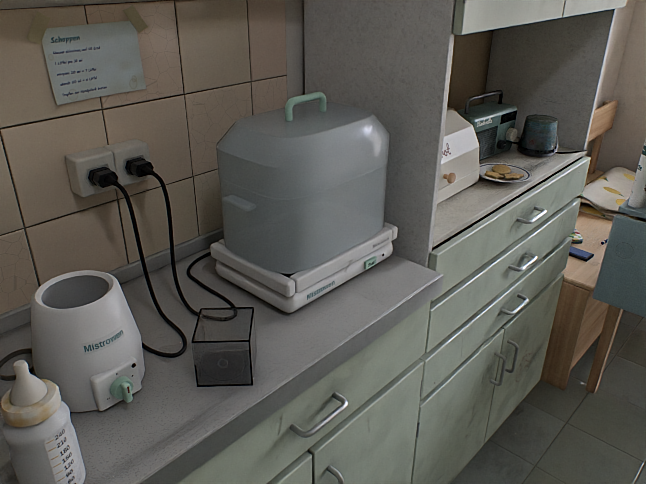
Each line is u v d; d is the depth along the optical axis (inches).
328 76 44.64
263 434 32.01
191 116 39.90
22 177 32.66
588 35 60.01
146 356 32.59
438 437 55.97
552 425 75.85
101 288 30.13
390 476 47.65
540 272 63.87
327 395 35.88
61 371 27.34
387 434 44.54
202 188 42.62
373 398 41.57
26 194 33.12
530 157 62.01
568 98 63.52
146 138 37.81
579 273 76.84
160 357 32.52
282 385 30.60
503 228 51.53
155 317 36.07
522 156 62.29
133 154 35.70
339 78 43.94
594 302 80.69
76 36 32.34
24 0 30.12
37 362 27.86
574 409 78.56
